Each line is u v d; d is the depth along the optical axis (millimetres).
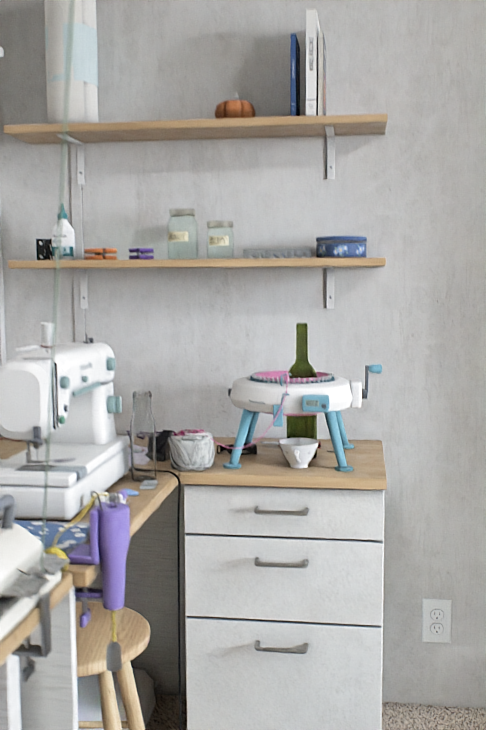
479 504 2264
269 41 2219
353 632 1896
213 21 2233
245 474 1879
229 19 2227
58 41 2126
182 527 2342
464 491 2266
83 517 1549
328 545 1884
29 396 1490
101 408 1782
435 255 2215
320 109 2047
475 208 2189
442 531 2285
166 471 1876
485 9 2137
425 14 2158
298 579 1901
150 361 2351
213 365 2327
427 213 2207
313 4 2194
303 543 1891
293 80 2046
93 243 2339
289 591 1907
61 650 1296
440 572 2297
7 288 2387
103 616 1828
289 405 1901
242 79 2238
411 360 2251
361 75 2195
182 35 2248
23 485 1507
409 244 2221
